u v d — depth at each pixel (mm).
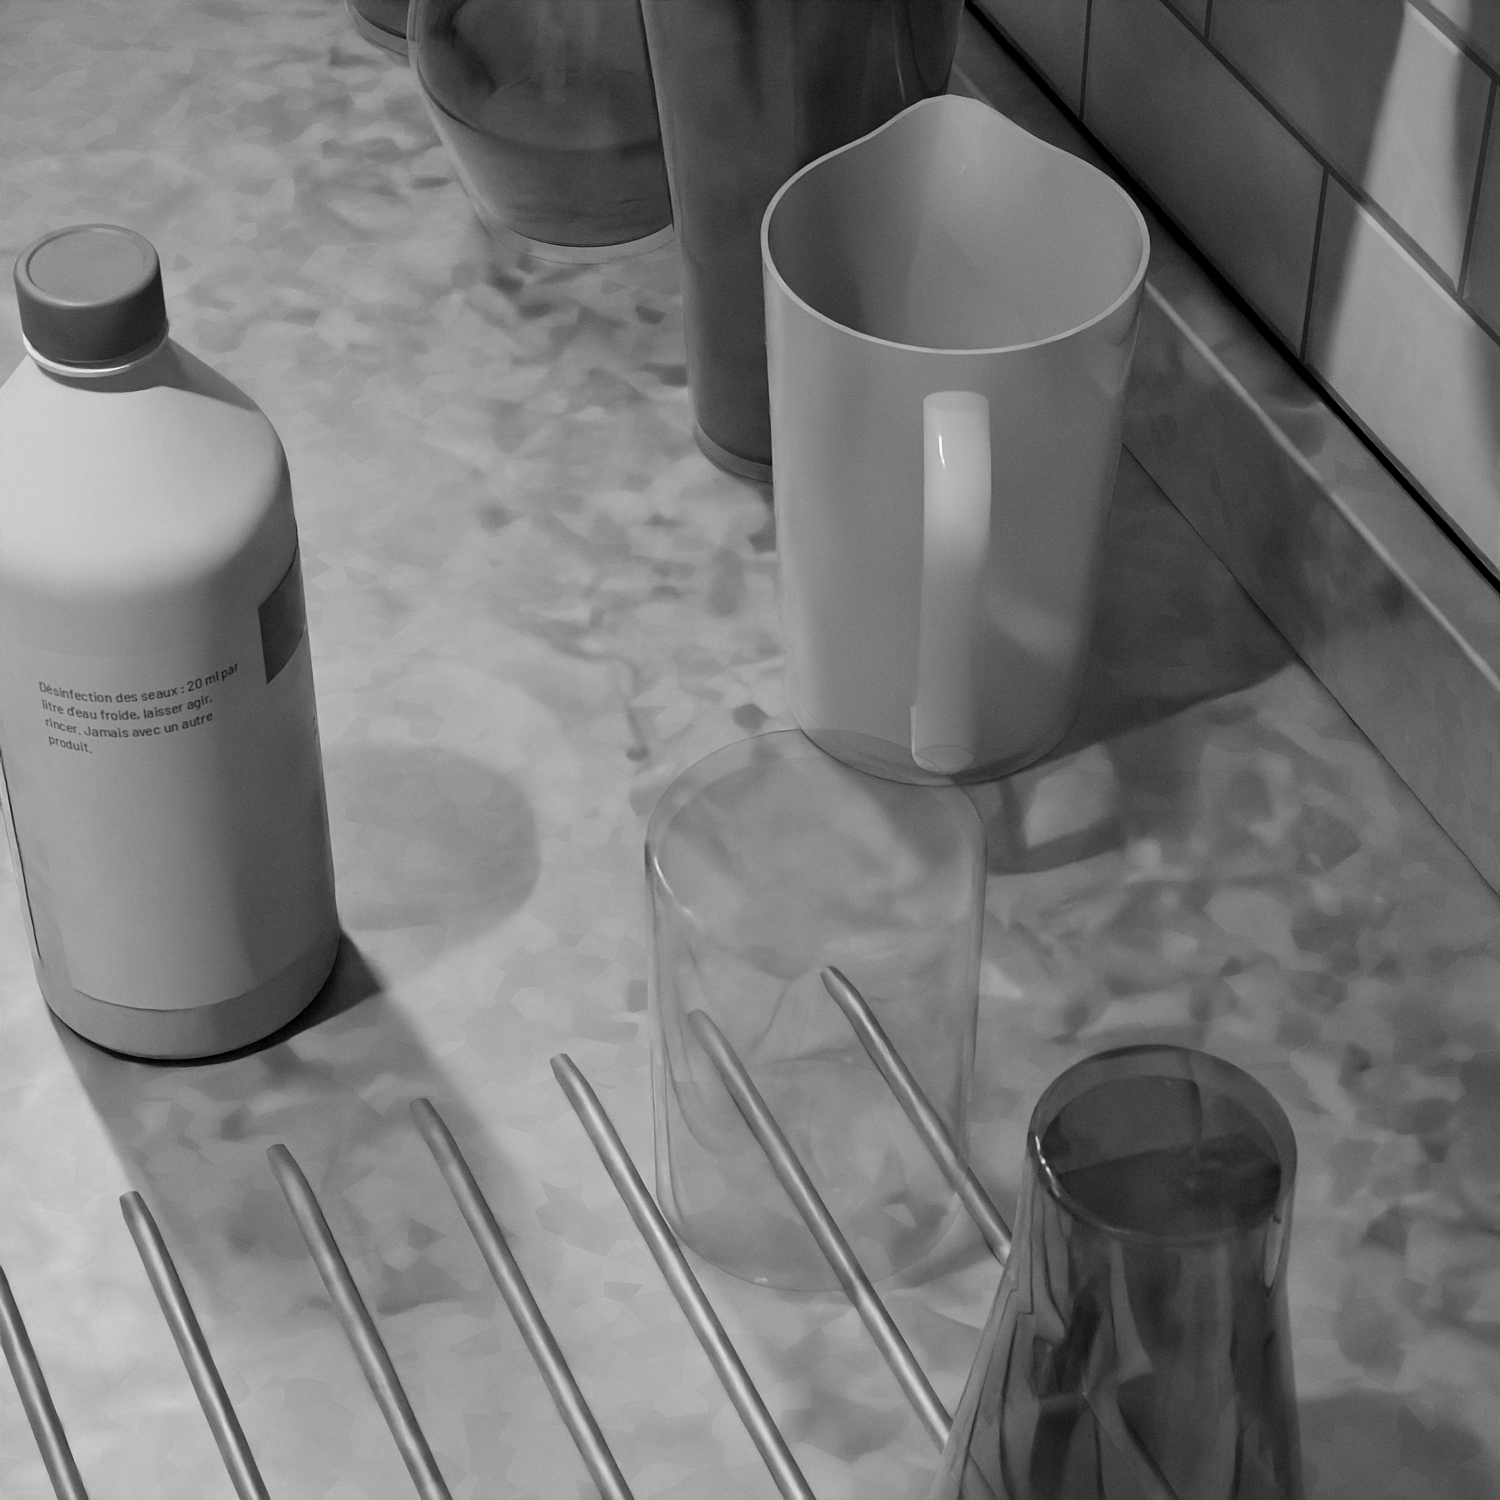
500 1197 1003
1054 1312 967
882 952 1071
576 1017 1052
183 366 924
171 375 919
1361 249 1103
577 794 1120
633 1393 955
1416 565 1090
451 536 1210
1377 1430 946
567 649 1168
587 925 1079
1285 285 1155
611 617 1180
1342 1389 955
